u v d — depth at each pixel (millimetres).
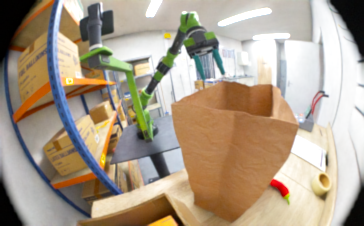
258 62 3575
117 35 1842
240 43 3810
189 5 1259
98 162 414
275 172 87
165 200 231
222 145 147
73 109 790
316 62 734
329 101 360
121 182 659
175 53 420
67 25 207
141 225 224
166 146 610
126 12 1074
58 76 193
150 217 229
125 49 2131
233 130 132
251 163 113
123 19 1263
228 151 149
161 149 591
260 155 101
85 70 1225
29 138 157
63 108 230
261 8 950
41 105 293
